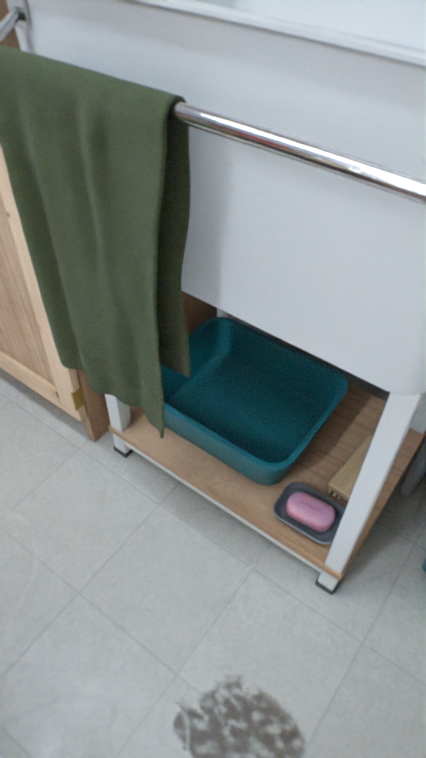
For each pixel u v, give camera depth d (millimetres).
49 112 515
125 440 1127
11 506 1104
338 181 466
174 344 668
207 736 838
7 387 1320
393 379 577
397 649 932
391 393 614
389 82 388
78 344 748
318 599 989
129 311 640
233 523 1090
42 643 927
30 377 1158
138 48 501
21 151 585
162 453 1094
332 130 439
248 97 466
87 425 1179
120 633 942
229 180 538
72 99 486
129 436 1120
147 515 1098
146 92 446
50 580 1003
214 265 633
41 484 1140
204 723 851
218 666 909
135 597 986
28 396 1302
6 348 1165
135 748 826
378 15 766
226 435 1122
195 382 1219
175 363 696
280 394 1200
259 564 1033
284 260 562
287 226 531
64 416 1263
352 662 917
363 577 1018
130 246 562
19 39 591
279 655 923
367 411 1177
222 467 1074
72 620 955
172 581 1007
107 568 1021
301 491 1003
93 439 1207
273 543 1062
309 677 900
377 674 904
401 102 392
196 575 1016
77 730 840
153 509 1107
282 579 1014
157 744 830
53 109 510
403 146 412
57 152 541
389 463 687
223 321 1219
